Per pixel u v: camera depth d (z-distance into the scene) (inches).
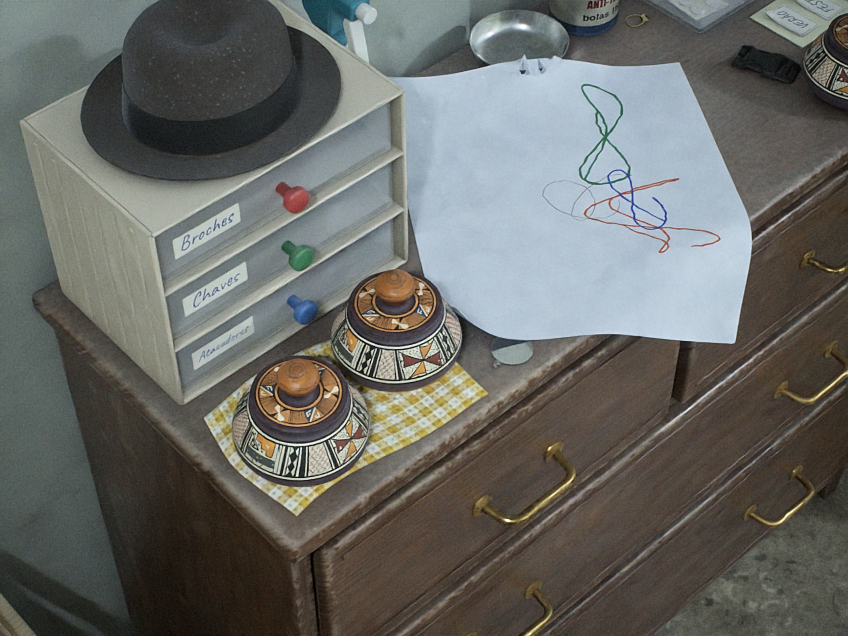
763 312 63.06
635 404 59.33
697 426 65.07
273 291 50.74
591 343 53.23
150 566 62.50
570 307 53.68
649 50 63.32
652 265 54.94
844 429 79.45
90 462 61.40
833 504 86.68
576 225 56.43
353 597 52.09
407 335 49.33
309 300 51.68
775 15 64.60
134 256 46.95
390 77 60.78
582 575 65.51
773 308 63.57
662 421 63.01
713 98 61.25
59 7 49.24
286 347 52.57
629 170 58.40
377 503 49.08
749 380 66.25
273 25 47.00
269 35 46.69
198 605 59.98
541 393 53.53
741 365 65.01
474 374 51.72
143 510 59.07
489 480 54.27
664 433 62.98
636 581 70.58
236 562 53.43
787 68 62.07
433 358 50.00
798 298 64.86
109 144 47.57
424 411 50.60
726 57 62.99
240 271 49.44
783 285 62.92
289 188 48.20
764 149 59.21
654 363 58.42
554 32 62.87
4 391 57.39
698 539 73.28
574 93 61.08
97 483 62.22
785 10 64.86
